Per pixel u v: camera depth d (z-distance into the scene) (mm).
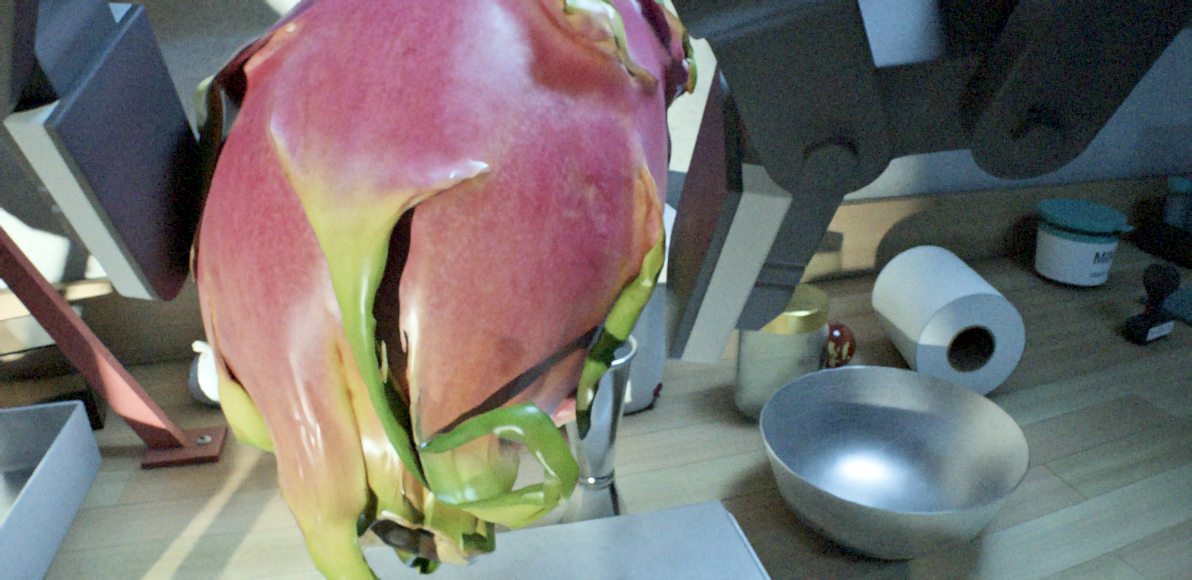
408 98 87
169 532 408
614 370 363
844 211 749
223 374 101
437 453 85
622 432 516
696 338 96
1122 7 51
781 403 448
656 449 496
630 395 527
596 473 393
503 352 91
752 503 439
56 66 71
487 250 88
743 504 439
